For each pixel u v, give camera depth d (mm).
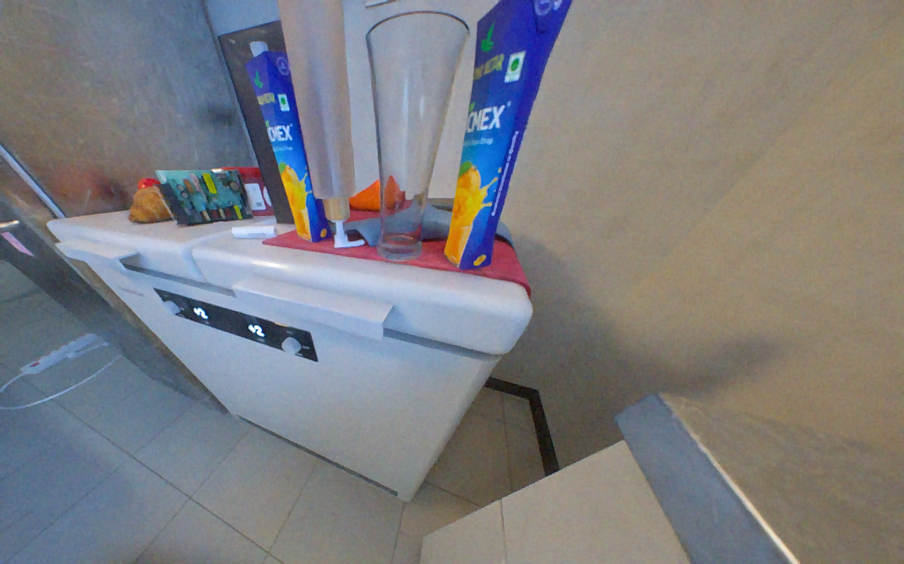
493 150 148
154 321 544
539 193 606
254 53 179
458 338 205
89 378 1204
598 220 595
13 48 373
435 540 476
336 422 500
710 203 505
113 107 487
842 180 340
